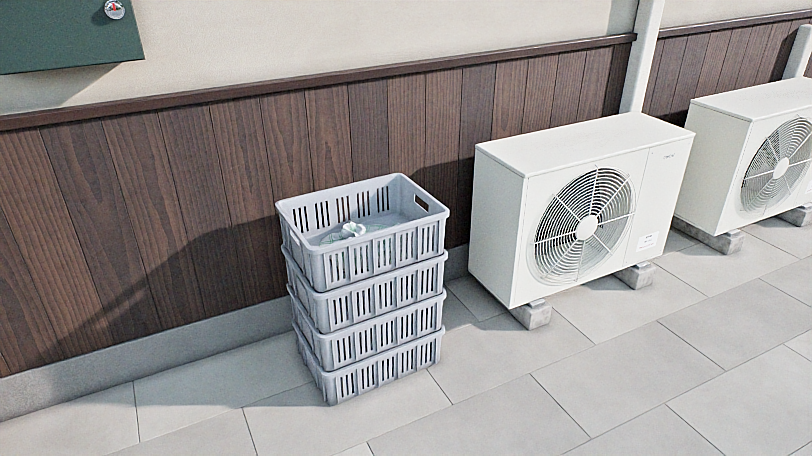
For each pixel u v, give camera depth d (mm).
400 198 1876
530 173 1745
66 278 1609
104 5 1263
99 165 1512
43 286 1589
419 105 1887
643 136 2009
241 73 1588
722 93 2450
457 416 1719
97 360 1761
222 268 1825
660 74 2360
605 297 2230
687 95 2502
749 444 1625
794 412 1725
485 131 2068
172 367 1900
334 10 1628
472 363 1916
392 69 1761
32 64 1251
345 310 1597
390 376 1823
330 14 1628
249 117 1640
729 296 2231
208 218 1724
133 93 1484
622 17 2142
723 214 2389
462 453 1604
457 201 2161
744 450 1607
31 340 1644
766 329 2059
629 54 2225
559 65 2087
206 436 1660
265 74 1621
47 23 1230
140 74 1472
